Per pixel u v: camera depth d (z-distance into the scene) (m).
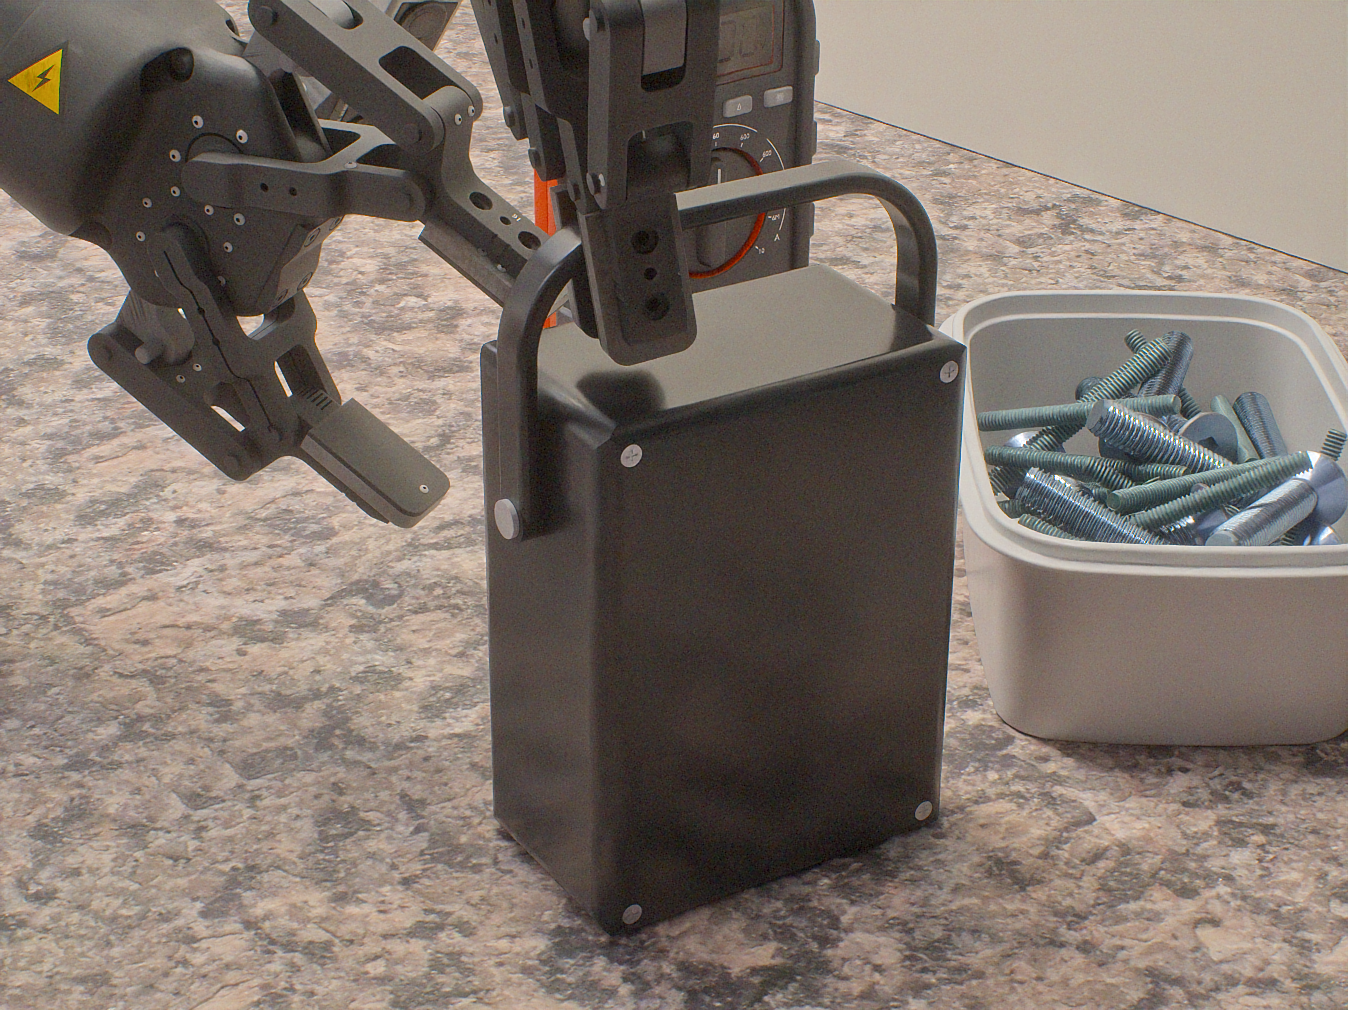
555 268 0.621
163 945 0.679
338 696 0.786
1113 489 0.799
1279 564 0.726
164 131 0.706
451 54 1.313
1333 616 0.742
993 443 0.895
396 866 0.710
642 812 0.667
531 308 0.622
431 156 0.676
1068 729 0.763
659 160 0.587
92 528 0.877
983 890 0.702
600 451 0.618
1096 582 0.736
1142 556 0.725
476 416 0.953
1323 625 0.743
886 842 0.721
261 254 0.710
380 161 0.700
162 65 0.696
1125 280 1.066
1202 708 0.756
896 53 1.208
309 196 0.686
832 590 0.671
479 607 0.833
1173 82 1.104
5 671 0.797
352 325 1.023
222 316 0.718
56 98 0.687
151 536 0.872
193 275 0.713
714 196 0.641
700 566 0.645
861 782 0.704
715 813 0.681
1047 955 0.678
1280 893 0.701
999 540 0.738
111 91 0.686
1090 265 1.079
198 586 0.843
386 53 0.675
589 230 0.613
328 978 0.668
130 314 0.750
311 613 0.829
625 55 0.553
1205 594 0.736
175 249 0.712
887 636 0.688
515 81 0.619
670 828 0.675
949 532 0.685
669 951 0.678
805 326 0.669
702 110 0.574
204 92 0.694
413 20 0.750
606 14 0.545
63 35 0.688
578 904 0.696
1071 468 0.815
